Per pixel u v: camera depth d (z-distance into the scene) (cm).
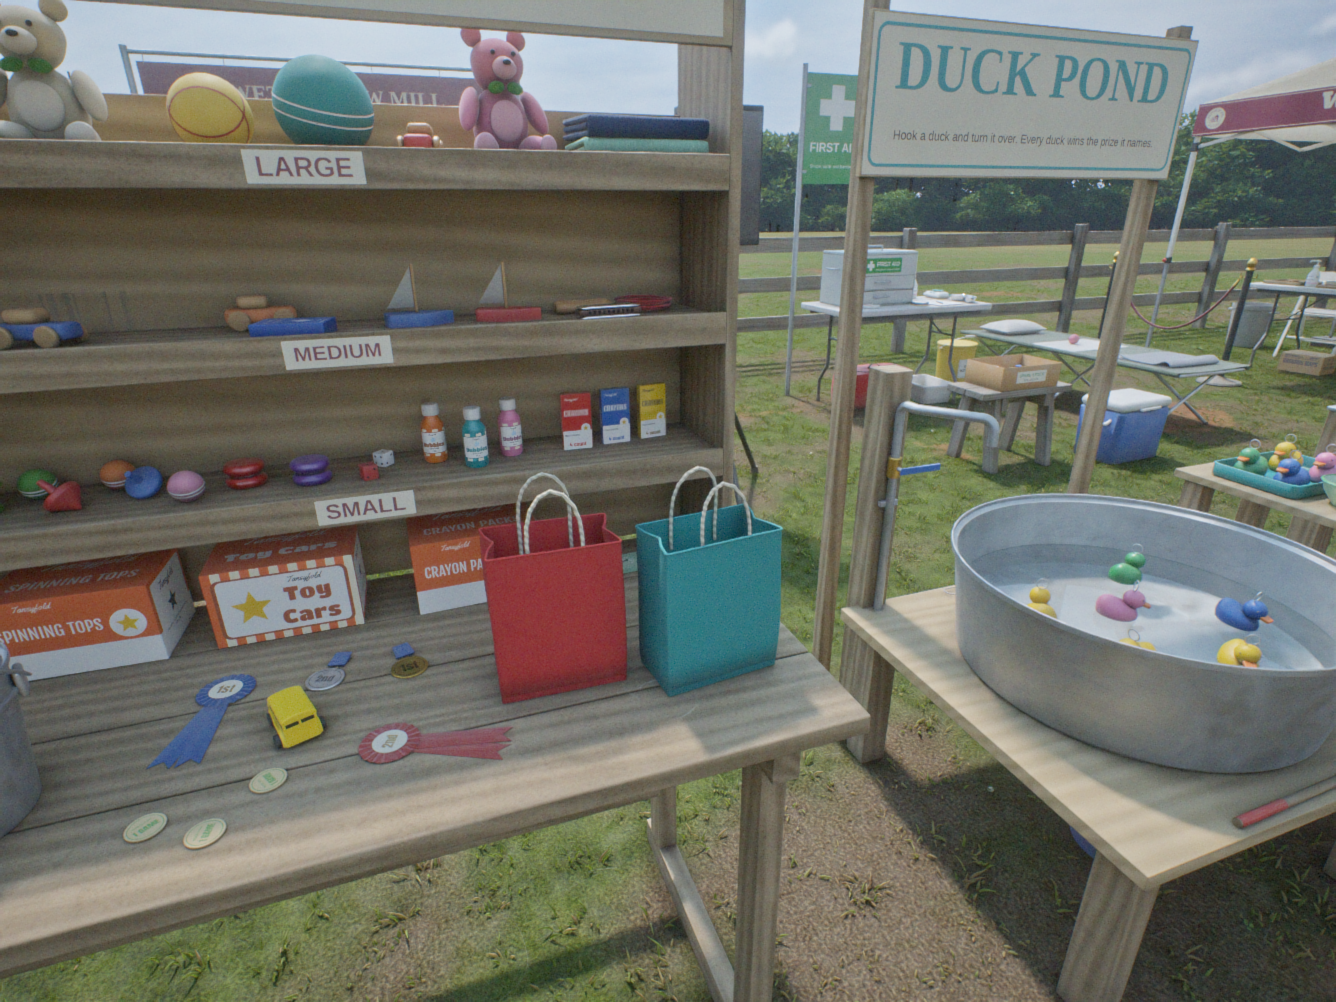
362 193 105.4
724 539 100.9
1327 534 250.8
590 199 116.5
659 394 124.8
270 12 79.2
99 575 100.8
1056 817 170.7
